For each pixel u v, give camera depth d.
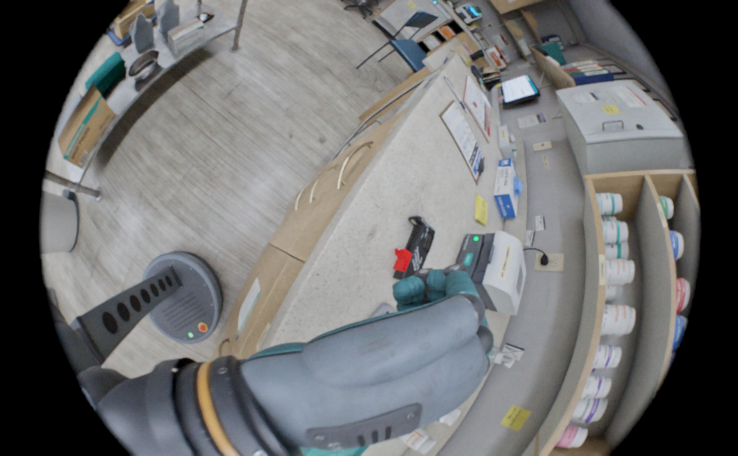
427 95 0.389
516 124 0.915
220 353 0.331
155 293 0.324
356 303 0.259
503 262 0.325
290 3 0.884
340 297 0.245
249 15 0.696
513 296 0.316
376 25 1.528
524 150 0.777
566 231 0.447
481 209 0.497
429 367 0.051
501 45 1.316
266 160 0.977
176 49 0.311
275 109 0.987
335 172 0.593
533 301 0.440
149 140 0.501
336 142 1.249
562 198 0.507
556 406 0.152
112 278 0.334
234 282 0.856
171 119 0.578
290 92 1.035
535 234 0.552
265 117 0.953
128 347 0.305
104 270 0.291
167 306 0.472
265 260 0.636
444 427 0.344
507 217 0.625
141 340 0.402
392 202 0.303
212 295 0.622
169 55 0.308
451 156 0.424
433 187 0.370
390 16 1.309
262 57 0.874
